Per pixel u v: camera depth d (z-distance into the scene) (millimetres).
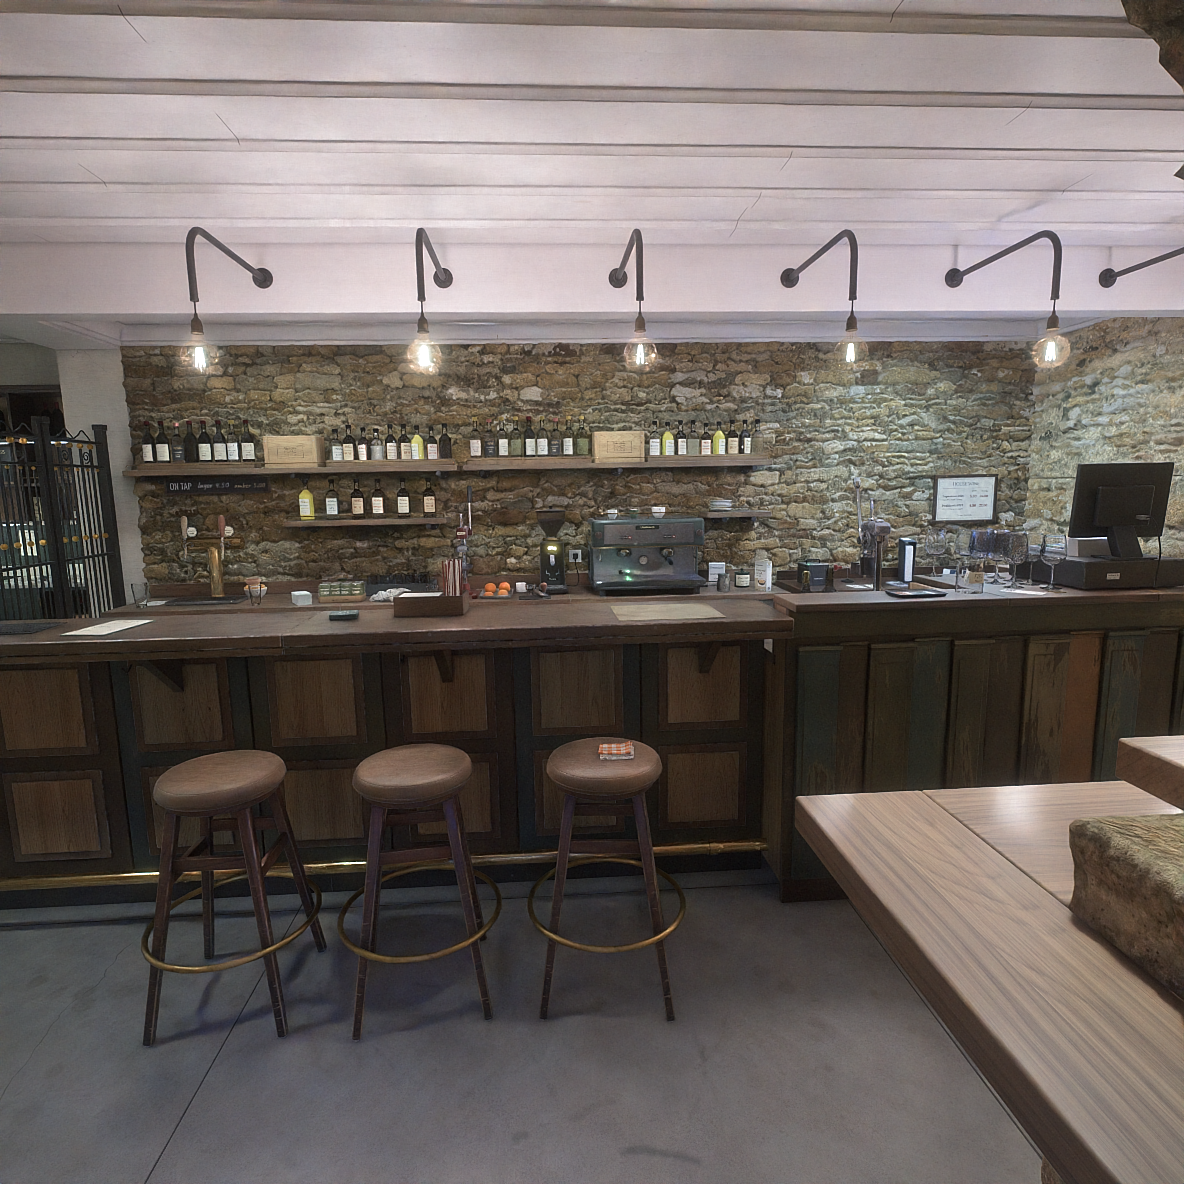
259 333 4552
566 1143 1717
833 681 2549
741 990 2223
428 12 1629
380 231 2975
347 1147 1717
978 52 1803
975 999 568
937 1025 2066
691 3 1634
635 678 2761
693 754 2805
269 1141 1737
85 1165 1684
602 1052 1990
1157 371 3982
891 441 4961
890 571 5038
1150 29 422
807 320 4691
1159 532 2704
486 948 2449
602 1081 1894
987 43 1766
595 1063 1953
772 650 2704
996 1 1647
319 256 3182
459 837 2088
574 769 2081
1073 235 3186
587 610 2683
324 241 3151
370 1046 2028
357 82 1925
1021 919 670
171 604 4362
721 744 2815
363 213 2840
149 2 1583
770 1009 2141
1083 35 1747
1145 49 1804
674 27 1684
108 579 4740
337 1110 1820
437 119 2127
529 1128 1759
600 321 4606
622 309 3304
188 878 2550
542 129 2198
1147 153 2420
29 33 1659
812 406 4879
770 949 2416
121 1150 1721
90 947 2495
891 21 1695
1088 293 3438
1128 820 664
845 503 4990
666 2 1629
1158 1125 455
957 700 2589
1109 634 2580
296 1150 1712
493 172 2492
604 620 2479
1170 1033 530
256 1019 2139
